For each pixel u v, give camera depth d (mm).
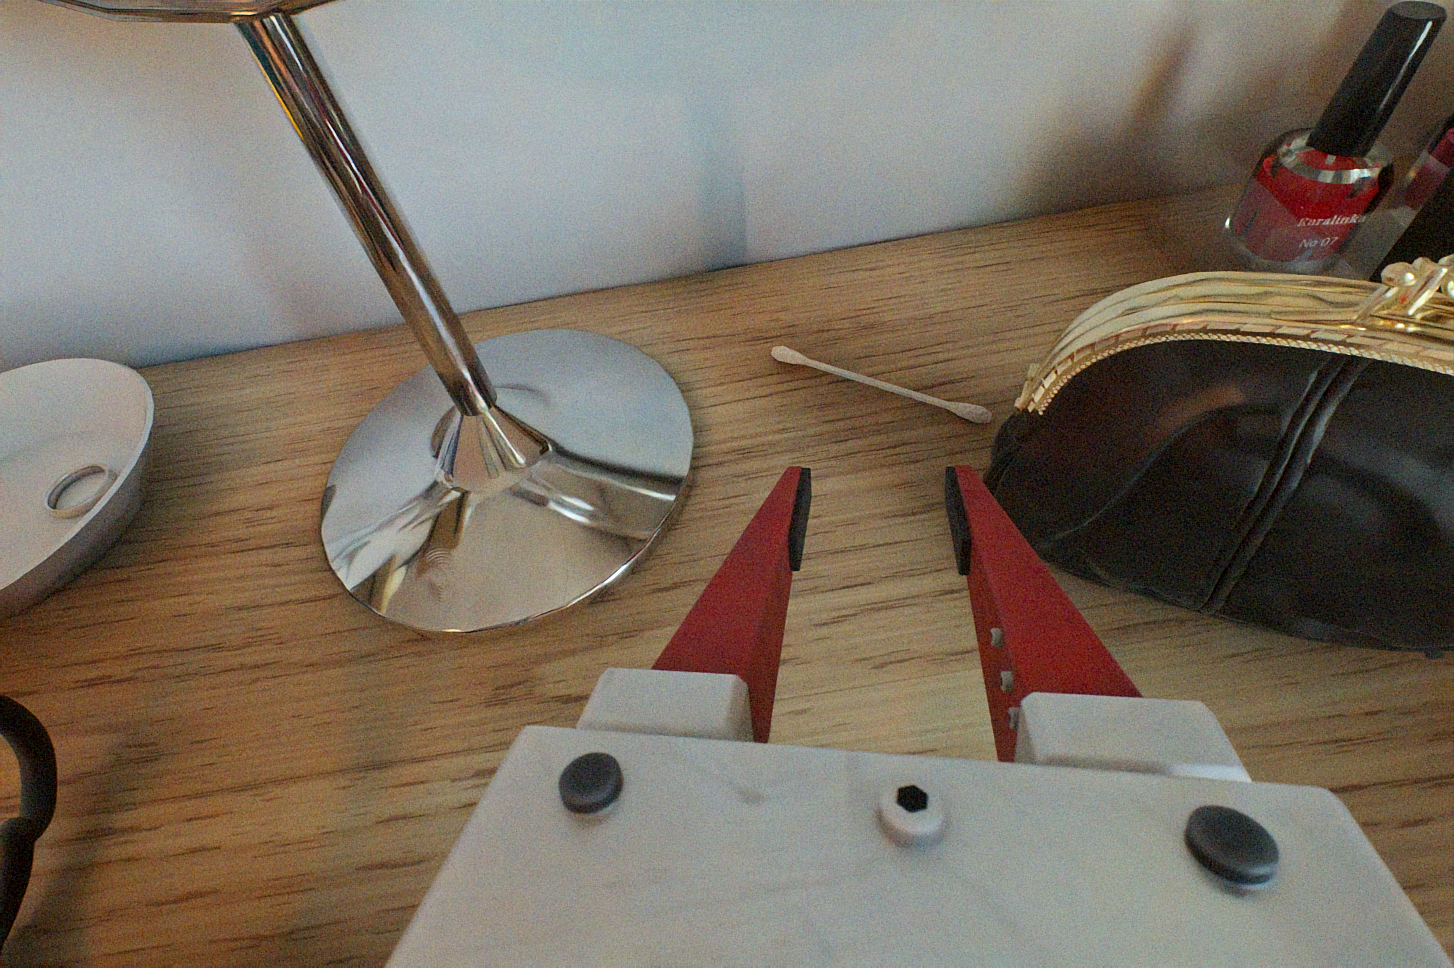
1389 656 160
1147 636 169
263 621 200
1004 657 99
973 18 221
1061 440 148
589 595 189
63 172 224
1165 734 74
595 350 243
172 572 214
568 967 53
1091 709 79
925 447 211
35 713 190
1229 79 246
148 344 277
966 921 53
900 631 177
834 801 64
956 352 234
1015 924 52
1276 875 54
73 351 275
